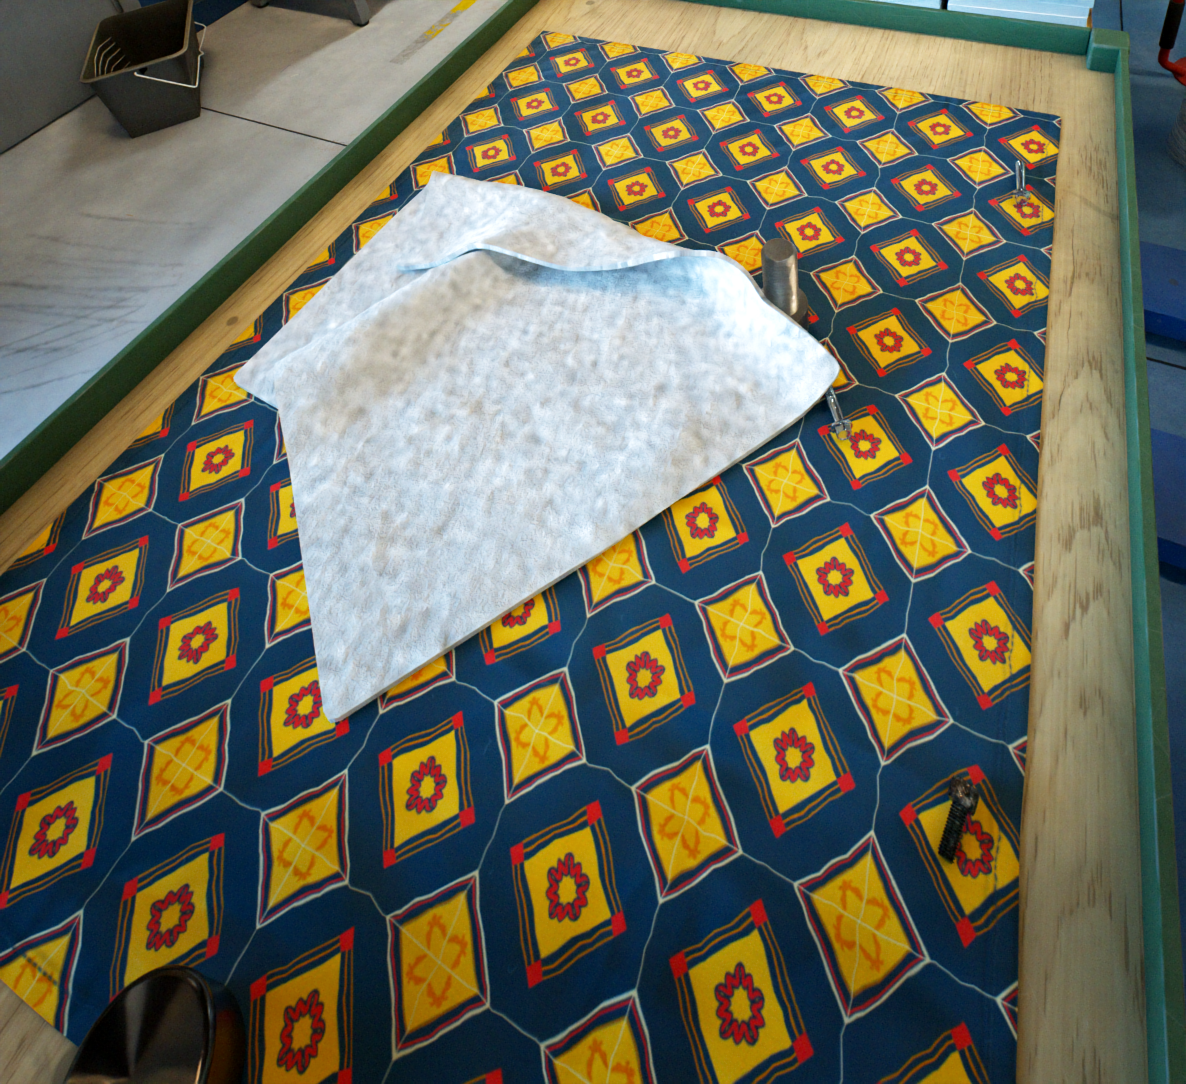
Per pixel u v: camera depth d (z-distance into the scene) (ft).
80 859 1.013
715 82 2.256
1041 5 4.781
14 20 7.329
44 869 1.008
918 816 0.963
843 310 1.574
